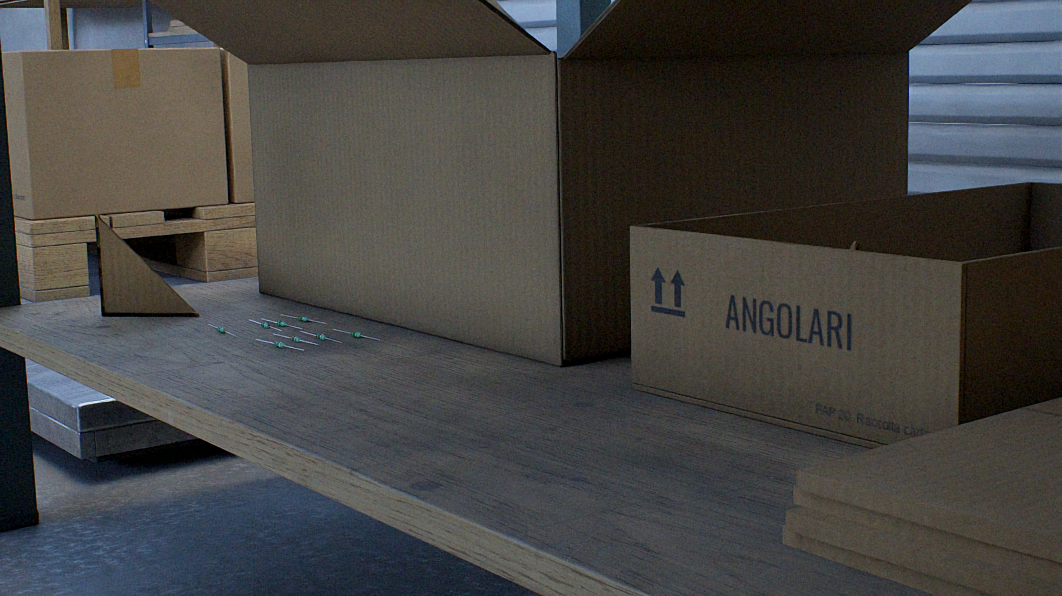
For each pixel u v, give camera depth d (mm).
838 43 1052
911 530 548
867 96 1097
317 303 1214
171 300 1184
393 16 982
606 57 940
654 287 857
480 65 986
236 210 2786
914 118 3148
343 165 1152
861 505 563
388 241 1109
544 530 620
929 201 1028
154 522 1300
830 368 752
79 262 2614
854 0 992
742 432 775
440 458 738
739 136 1021
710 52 989
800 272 761
